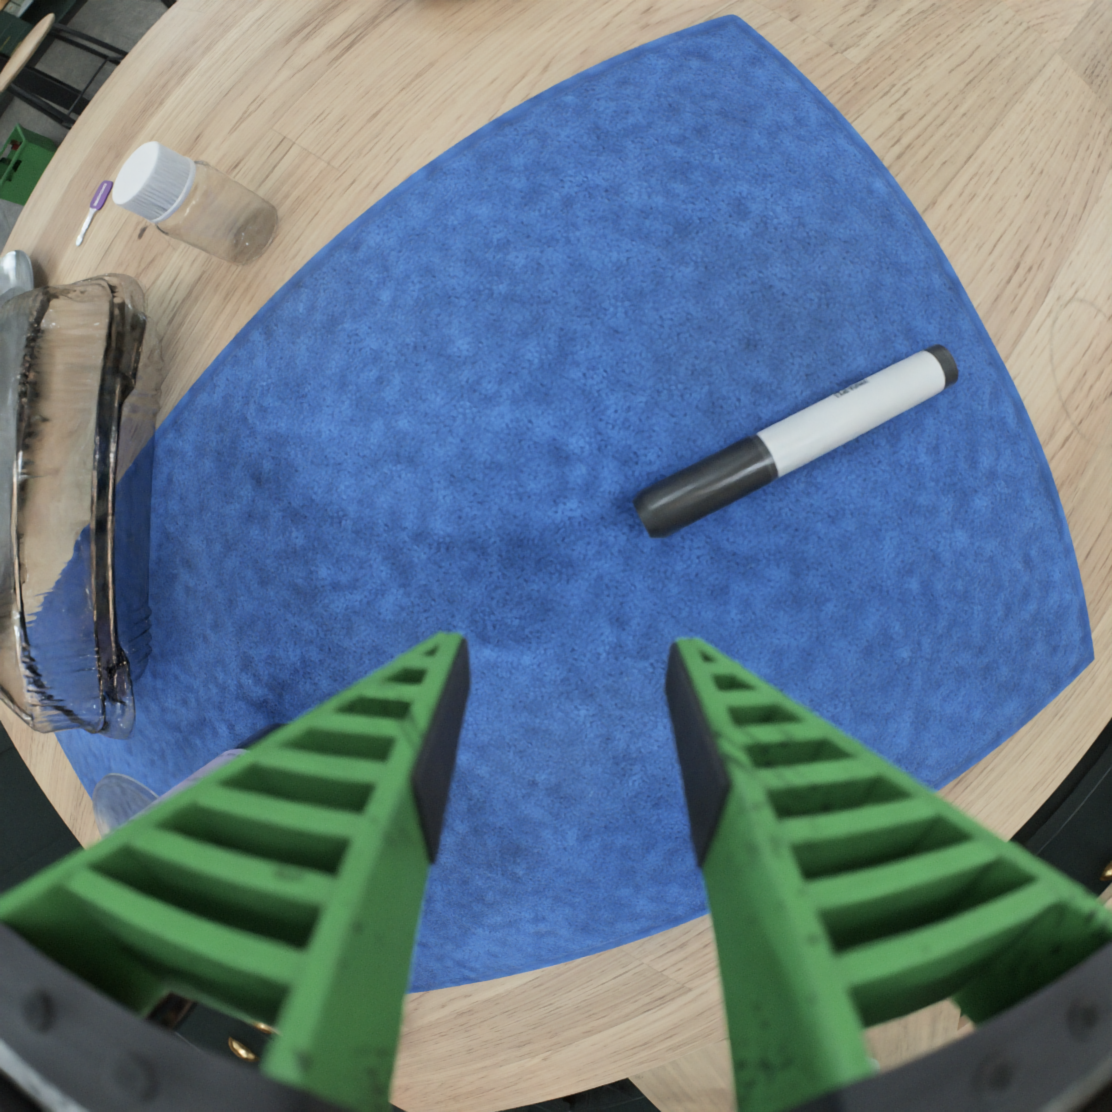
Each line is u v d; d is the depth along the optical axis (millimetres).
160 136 200
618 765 207
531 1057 253
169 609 230
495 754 214
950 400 168
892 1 134
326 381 202
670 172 171
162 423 217
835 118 156
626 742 205
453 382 195
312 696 223
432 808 64
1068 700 177
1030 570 171
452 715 79
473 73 177
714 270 176
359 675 217
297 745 62
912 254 161
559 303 185
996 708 181
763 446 166
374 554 209
